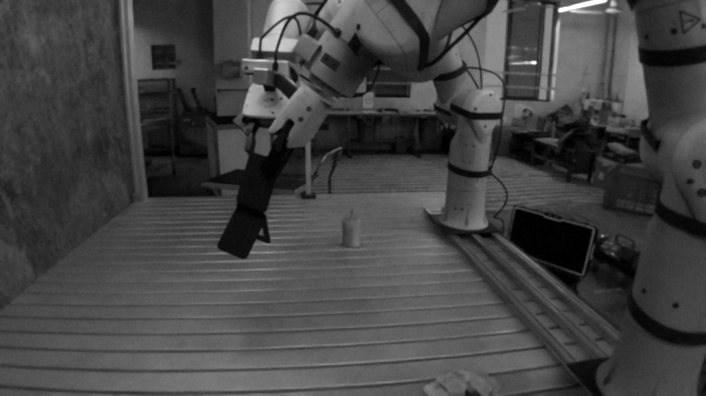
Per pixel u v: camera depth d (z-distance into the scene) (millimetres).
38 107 981
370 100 7801
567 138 5571
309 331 808
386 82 7748
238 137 3996
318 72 649
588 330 782
